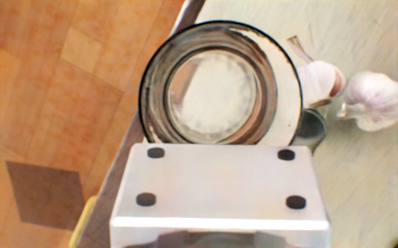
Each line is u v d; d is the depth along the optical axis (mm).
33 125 2011
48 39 1824
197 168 223
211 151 235
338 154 731
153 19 1694
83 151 2007
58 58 1849
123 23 1726
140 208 199
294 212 197
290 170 222
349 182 746
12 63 1907
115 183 858
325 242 193
